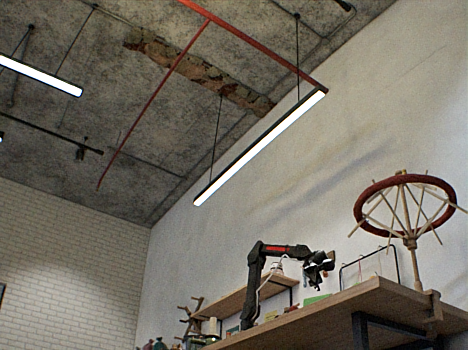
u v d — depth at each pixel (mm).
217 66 3354
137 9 2762
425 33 2454
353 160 2662
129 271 5308
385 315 1485
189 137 4148
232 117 3929
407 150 2308
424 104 2299
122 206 5219
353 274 2367
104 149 4203
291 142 3351
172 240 4883
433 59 2338
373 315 1476
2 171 4337
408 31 2598
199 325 3637
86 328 4633
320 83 3107
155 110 3766
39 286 4390
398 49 2627
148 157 4386
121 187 4846
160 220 5516
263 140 2637
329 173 2822
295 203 3037
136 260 5436
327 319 1503
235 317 3229
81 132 3928
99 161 4374
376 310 1432
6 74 3104
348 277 2391
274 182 3367
